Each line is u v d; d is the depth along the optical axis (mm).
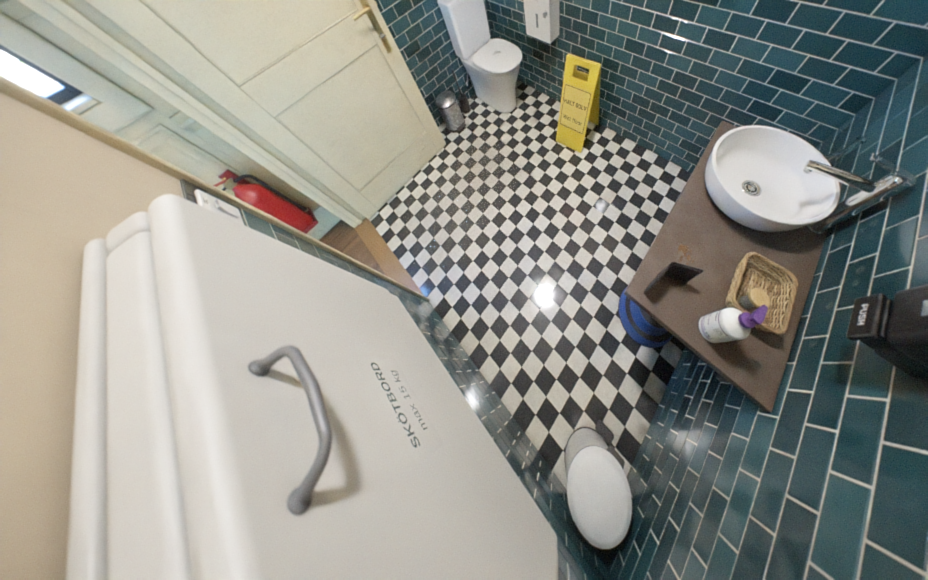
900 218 614
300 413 267
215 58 1066
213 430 202
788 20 1031
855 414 478
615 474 888
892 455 402
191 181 579
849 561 382
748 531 538
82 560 173
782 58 1112
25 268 269
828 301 672
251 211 692
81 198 367
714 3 1156
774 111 1251
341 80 1449
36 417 211
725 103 1381
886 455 409
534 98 2417
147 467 193
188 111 1100
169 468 194
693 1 1204
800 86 1128
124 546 173
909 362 409
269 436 228
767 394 659
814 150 822
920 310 388
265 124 1281
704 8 1192
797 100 1165
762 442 623
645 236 1652
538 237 1755
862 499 406
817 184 815
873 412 454
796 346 687
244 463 200
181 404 210
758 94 1253
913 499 359
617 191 1833
